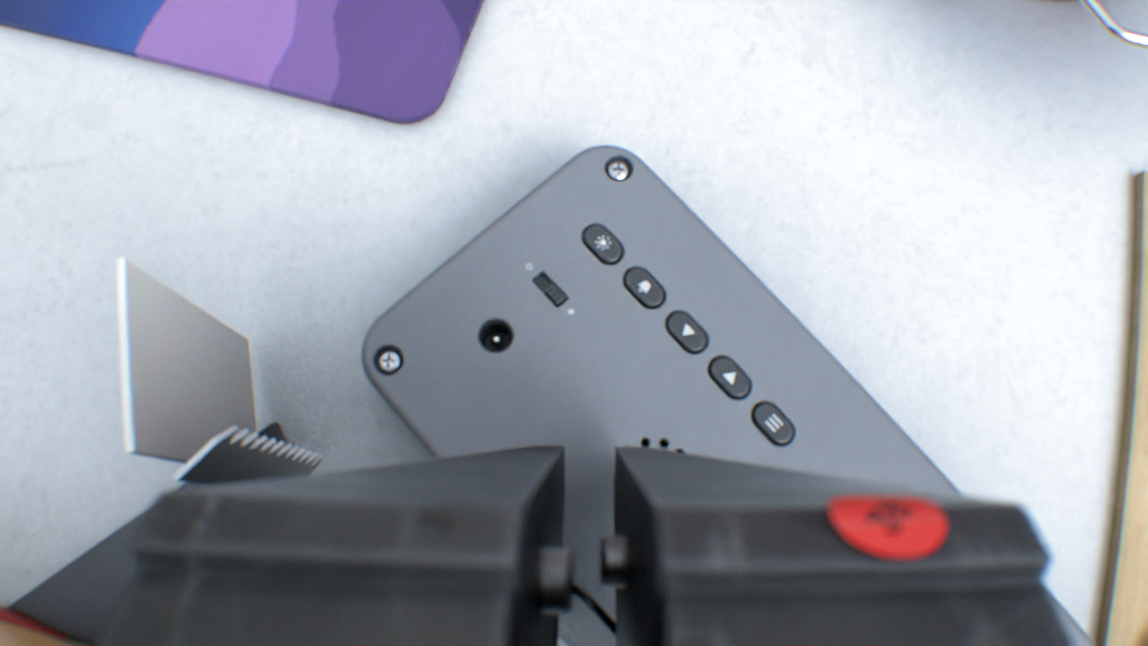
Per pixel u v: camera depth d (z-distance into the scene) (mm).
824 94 195
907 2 203
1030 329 181
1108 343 181
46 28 193
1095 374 179
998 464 173
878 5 202
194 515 52
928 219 187
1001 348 180
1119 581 163
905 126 193
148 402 119
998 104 196
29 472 169
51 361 175
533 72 195
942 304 182
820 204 188
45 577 164
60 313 178
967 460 173
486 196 187
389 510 52
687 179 189
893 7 202
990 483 172
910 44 199
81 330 177
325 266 182
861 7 202
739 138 191
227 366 157
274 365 176
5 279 180
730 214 187
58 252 182
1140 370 175
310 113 191
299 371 176
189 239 183
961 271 184
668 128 192
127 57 195
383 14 195
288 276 181
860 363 179
